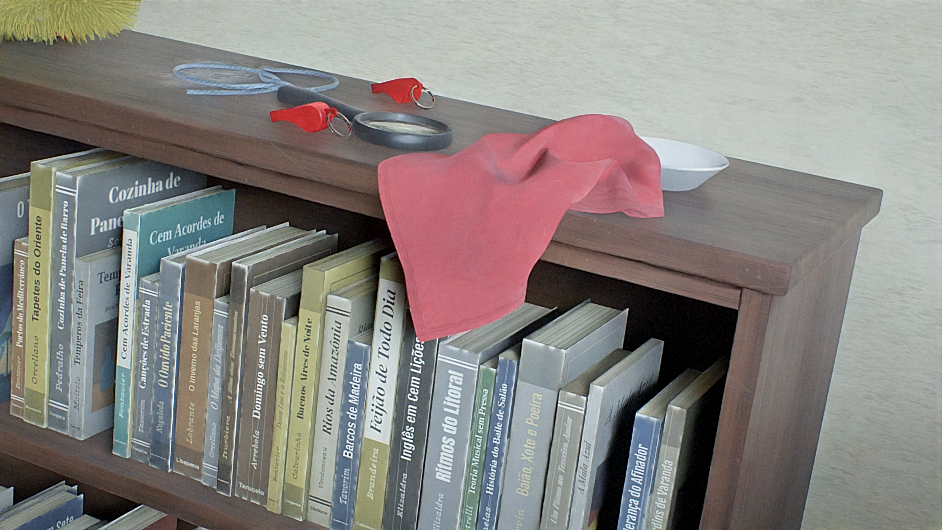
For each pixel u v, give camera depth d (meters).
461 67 1.411
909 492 1.299
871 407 1.298
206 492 1.291
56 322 1.344
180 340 1.287
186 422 1.302
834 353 1.273
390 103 1.337
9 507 1.531
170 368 1.292
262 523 1.249
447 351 1.156
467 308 1.066
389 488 1.210
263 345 1.241
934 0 1.199
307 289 1.204
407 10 1.424
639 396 1.191
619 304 1.361
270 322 1.232
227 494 1.288
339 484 1.236
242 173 1.171
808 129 1.270
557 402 1.125
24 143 1.657
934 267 1.246
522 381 1.135
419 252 1.083
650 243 1.003
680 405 1.082
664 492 1.098
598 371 1.165
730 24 1.281
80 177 1.299
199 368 1.282
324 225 1.494
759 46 1.274
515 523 1.166
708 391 1.123
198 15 1.539
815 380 1.218
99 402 1.373
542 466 1.143
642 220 1.030
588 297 1.374
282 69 1.421
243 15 1.513
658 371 1.225
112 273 1.344
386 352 1.184
